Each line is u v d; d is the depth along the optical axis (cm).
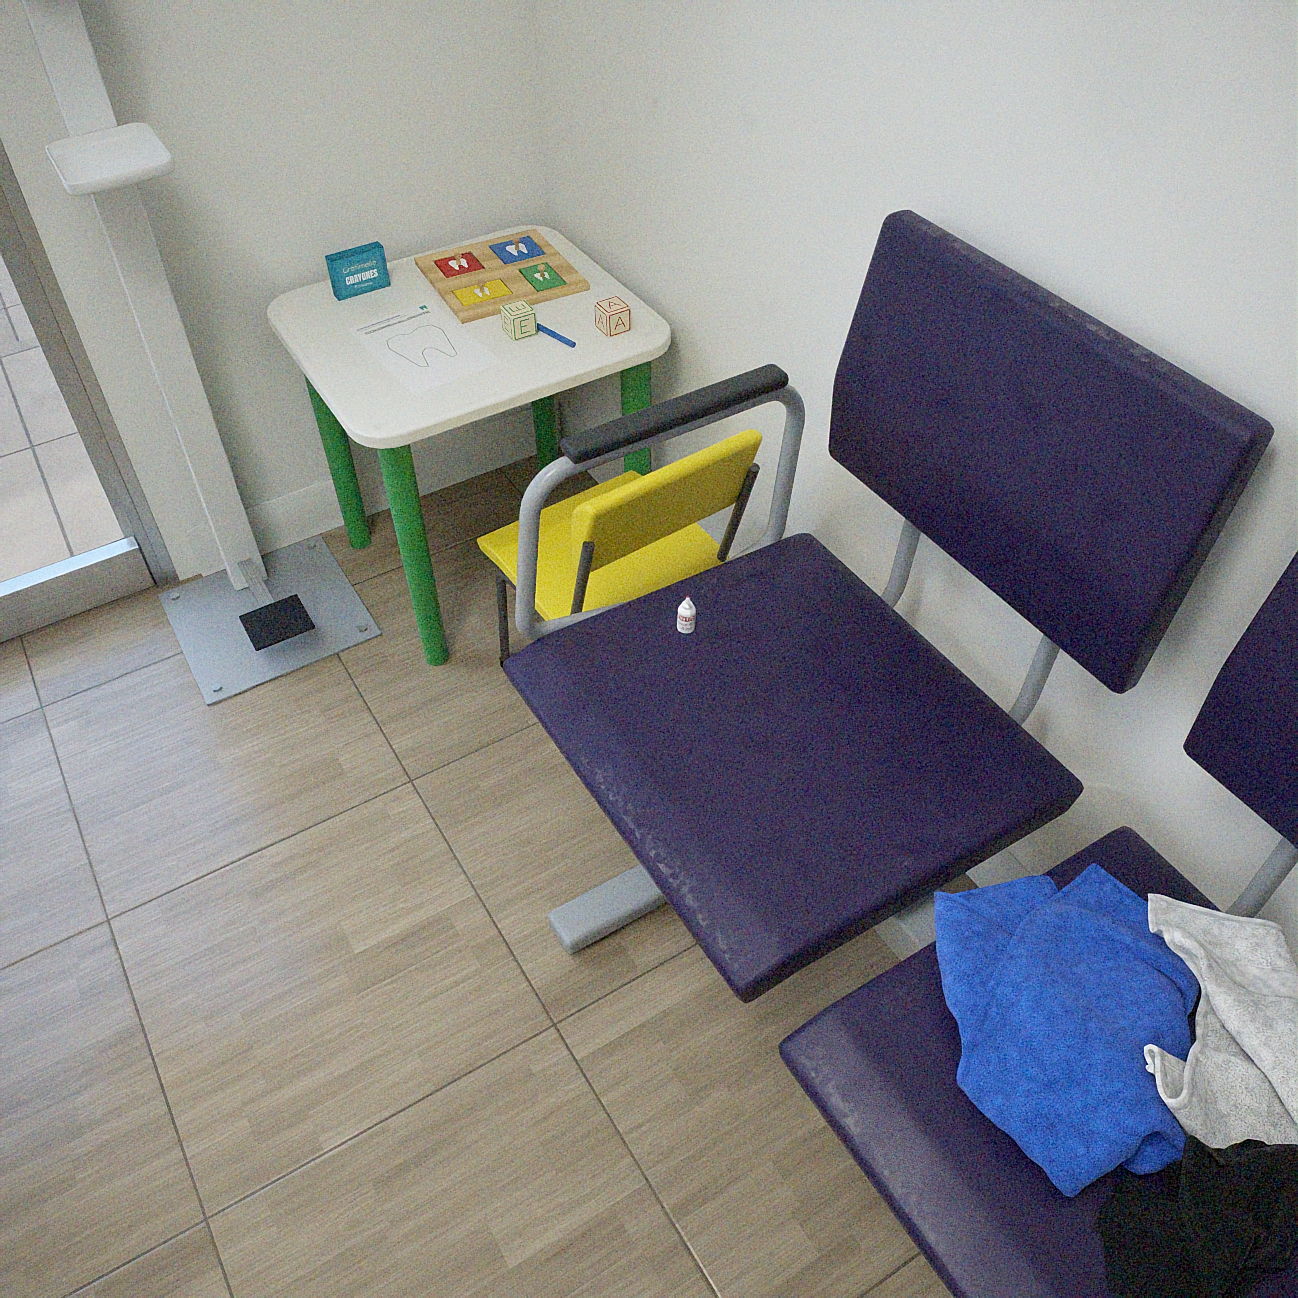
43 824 163.5
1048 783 113.2
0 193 146.8
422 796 166.7
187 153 156.4
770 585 133.3
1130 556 98.0
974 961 95.6
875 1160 88.0
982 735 117.6
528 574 120.8
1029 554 108.0
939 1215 84.8
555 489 216.4
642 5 144.3
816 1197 127.3
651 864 107.3
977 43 101.2
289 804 165.8
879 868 105.8
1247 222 85.7
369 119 167.0
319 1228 125.3
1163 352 97.2
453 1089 136.3
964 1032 91.7
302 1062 138.7
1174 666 110.2
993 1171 86.3
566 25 162.8
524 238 183.3
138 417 176.6
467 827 162.8
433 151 175.5
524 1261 122.9
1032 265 106.0
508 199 187.6
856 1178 128.7
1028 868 145.3
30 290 159.9
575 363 159.5
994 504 109.5
